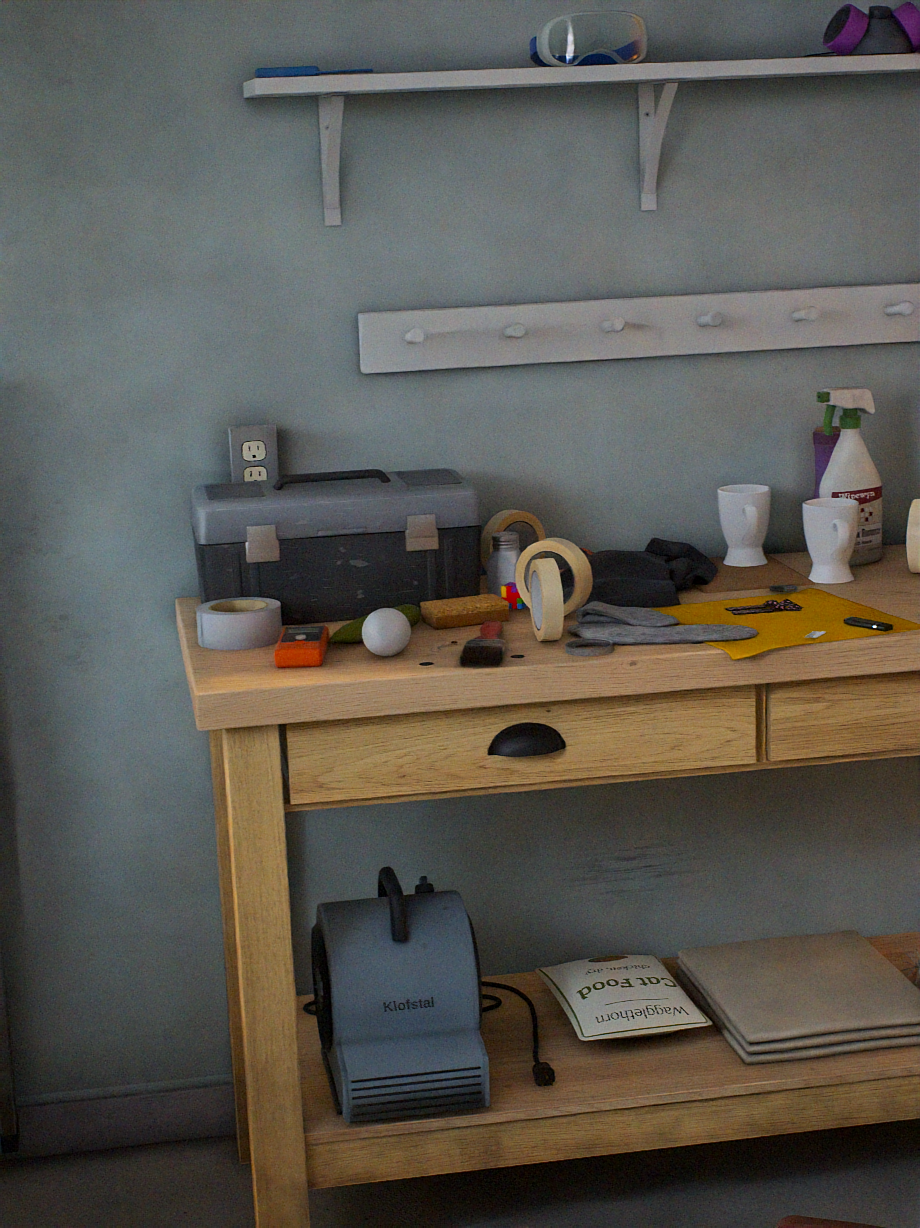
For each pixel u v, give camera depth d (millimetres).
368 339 3291
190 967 3467
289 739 2840
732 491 3403
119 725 3368
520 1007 3355
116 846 3406
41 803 3372
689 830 3563
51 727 3351
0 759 3347
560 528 3422
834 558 3221
